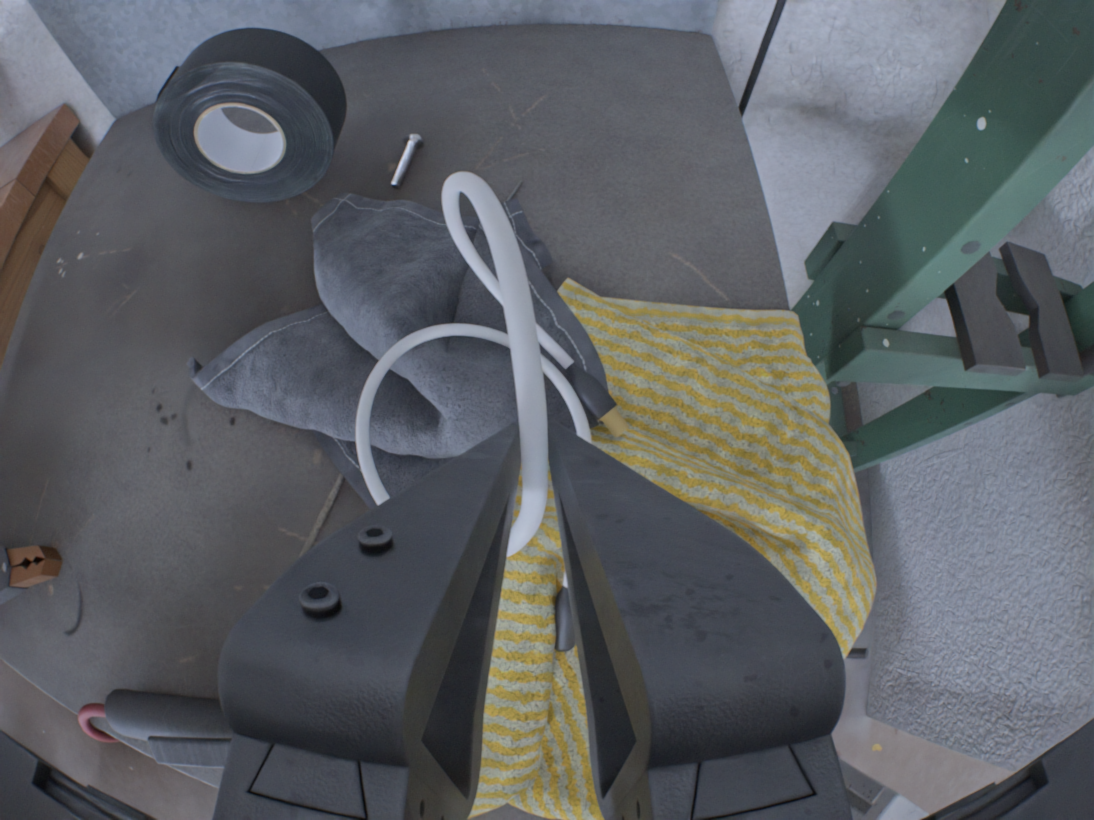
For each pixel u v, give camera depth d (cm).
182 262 31.1
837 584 20.7
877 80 40.1
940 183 22.8
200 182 28.5
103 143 38.6
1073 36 8.3
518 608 19.0
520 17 37.5
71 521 25.2
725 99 34.1
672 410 24.6
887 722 77.2
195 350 28.7
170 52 34.0
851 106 44.9
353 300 25.1
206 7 30.3
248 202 32.4
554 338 25.1
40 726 81.4
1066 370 30.7
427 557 5.6
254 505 25.5
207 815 79.6
